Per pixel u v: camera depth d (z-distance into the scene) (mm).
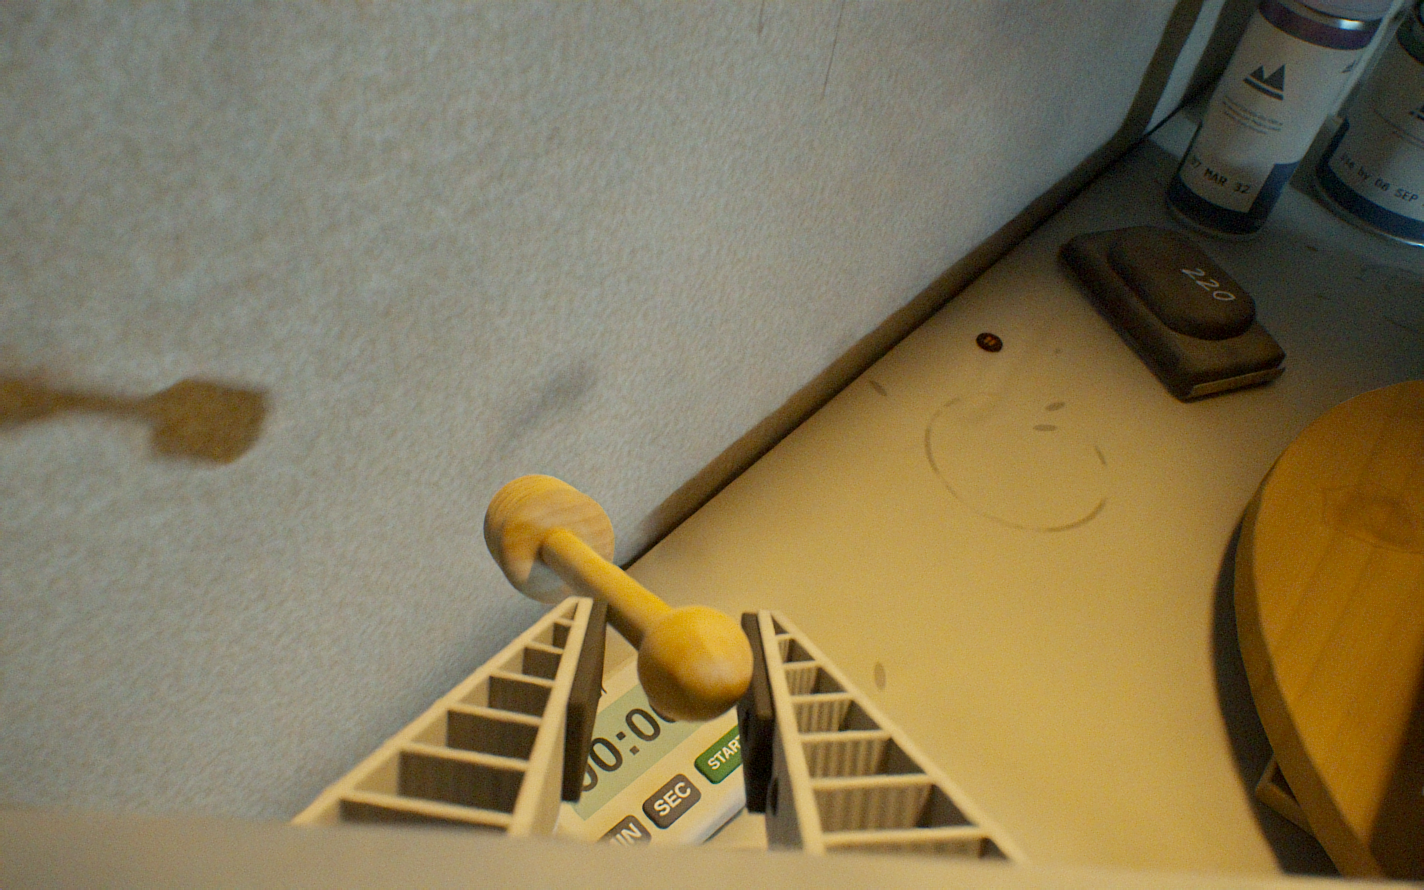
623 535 458
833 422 551
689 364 419
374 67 228
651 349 389
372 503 309
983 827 93
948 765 430
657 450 439
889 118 441
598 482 413
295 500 282
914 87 443
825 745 108
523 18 253
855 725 118
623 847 56
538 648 125
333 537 303
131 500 240
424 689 394
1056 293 654
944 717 445
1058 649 476
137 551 249
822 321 504
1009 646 473
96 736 272
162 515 249
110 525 239
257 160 218
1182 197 723
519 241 297
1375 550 490
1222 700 470
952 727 442
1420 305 702
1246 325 608
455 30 239
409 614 357
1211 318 598
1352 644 451
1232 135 679
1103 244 654
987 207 605
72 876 50
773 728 115
